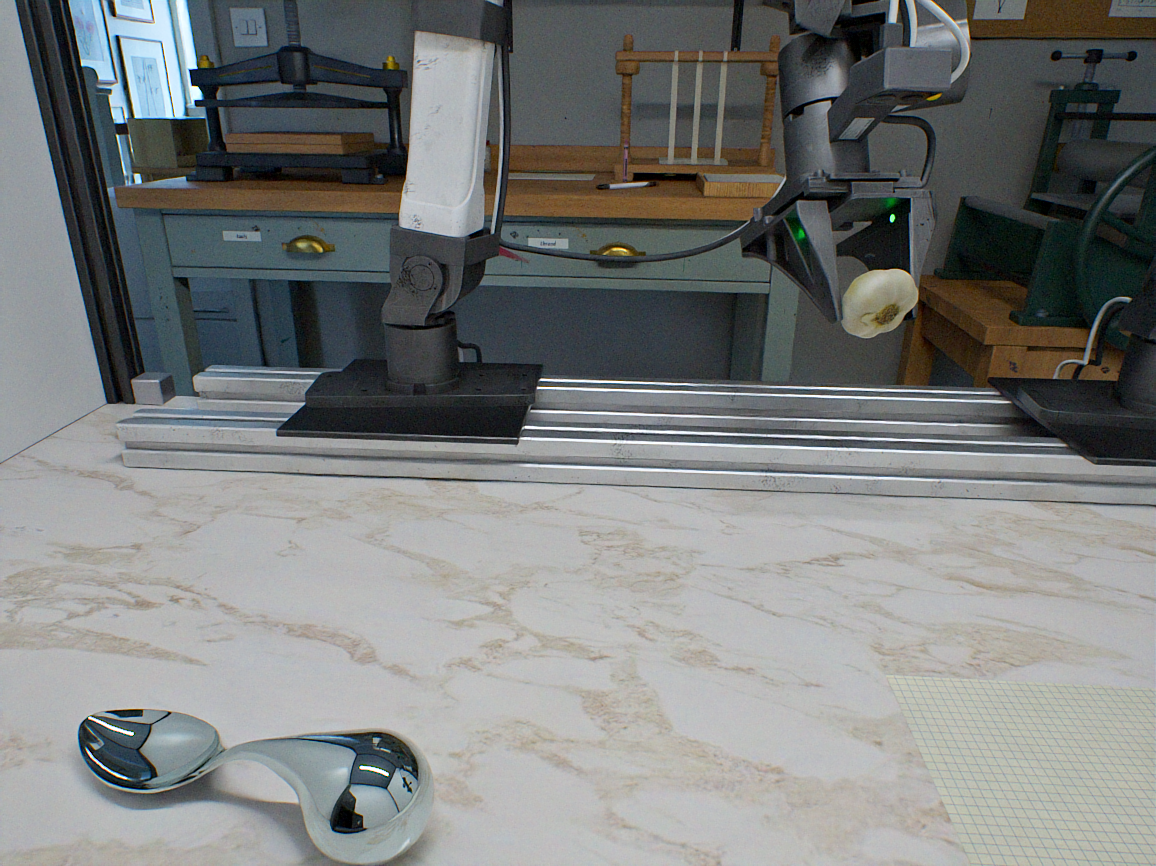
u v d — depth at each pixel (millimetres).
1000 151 1893
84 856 326
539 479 651
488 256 672
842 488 637
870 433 654
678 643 459
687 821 345
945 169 1919
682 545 562
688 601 498
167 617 478
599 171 1948
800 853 330
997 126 1874
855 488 636
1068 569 538
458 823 342
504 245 684
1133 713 409
